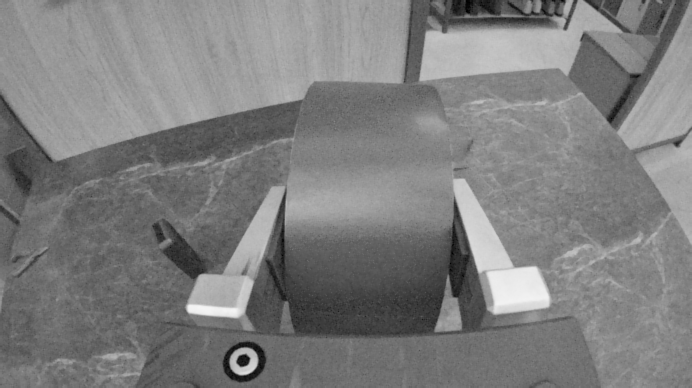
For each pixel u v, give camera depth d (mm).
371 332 106
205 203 566
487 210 546
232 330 60
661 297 420
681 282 429
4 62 479
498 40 2536
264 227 95
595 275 462
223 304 69
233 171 608
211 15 608
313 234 94
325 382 50
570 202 550
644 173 586
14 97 556
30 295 439
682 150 1799
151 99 721
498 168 600
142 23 570
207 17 609
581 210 538
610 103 1356
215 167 615
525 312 63
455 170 590
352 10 682
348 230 94
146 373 51
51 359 374
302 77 796
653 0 2304
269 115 697
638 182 572
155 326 432
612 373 362
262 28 666
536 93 738
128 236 524
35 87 568
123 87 669
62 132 695
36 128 651
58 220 542
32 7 430
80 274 475
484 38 2547
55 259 489
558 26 2794
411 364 52
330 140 100
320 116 105
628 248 485
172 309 450
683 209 1497
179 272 487
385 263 94
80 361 383
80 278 470
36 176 618
